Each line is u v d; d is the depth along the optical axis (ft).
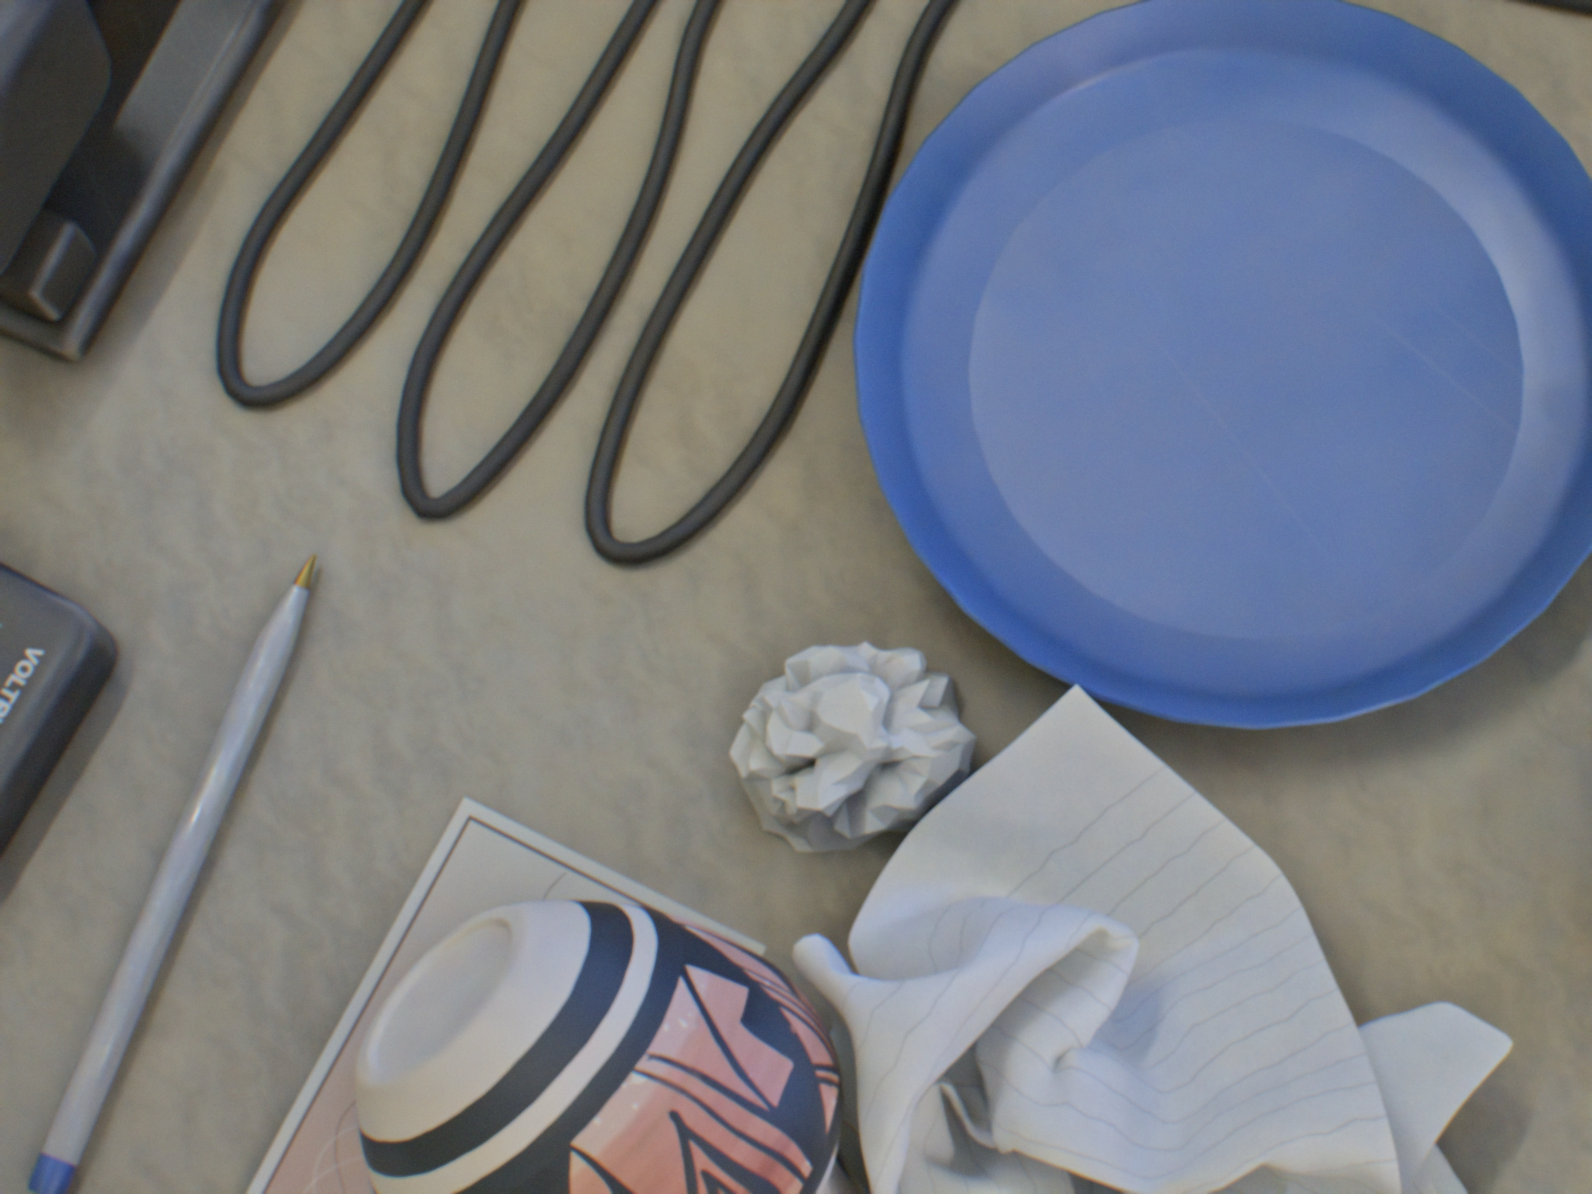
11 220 2.042
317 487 2.131
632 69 2.258
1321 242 2.196
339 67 2.255
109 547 2.111
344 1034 1.982
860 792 2.011
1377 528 2.116
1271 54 2.232
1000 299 2.175
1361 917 2.030
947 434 2.129
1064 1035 1.854
